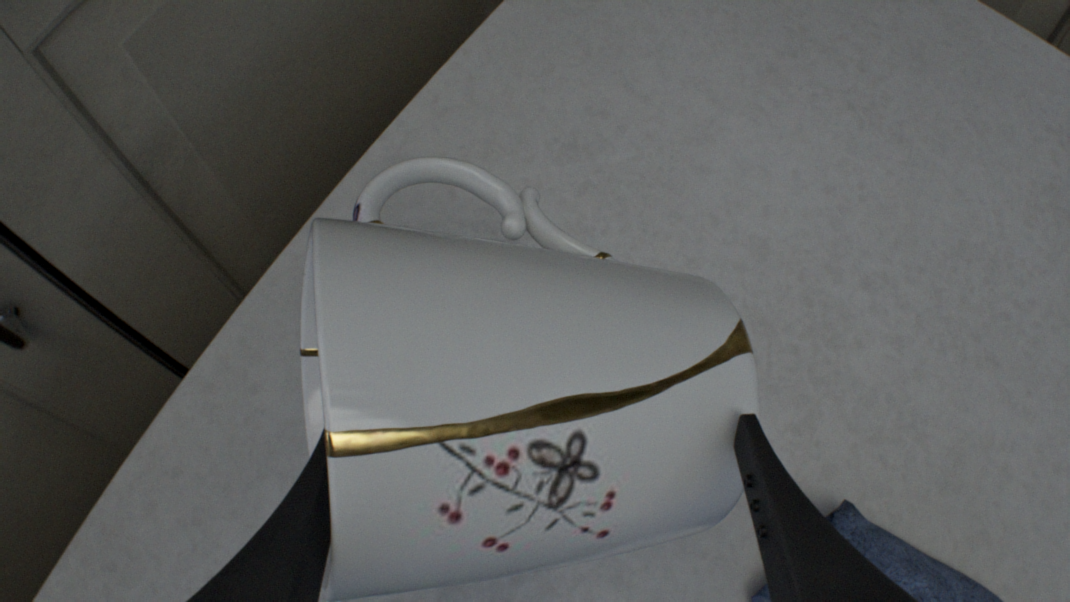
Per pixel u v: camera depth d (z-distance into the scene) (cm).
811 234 33.5
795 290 32.5
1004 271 32.4
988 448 29.3
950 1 39.2
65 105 35.3
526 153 35.7
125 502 29.8
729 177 34.8
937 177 34.5
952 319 31.6
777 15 38.6
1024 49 37.8
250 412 31.3
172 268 50.3
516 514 15.2
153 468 30.4
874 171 34.7
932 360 31.0
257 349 32.4
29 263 39.1
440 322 14.9
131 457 30.6
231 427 31.1
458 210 34.6
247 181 53.2
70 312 43.0
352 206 35.0
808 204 34.1
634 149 35.5
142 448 30.8
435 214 34.6
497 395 14.8
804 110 36.1
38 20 30.8
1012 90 36.6
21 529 46.7
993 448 29.3
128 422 53.6
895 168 34.7
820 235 33.5
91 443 51.6
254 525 29.4
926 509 28.5
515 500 15.1
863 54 37.5
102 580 28.5
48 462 47.1
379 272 15.2
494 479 14.8
